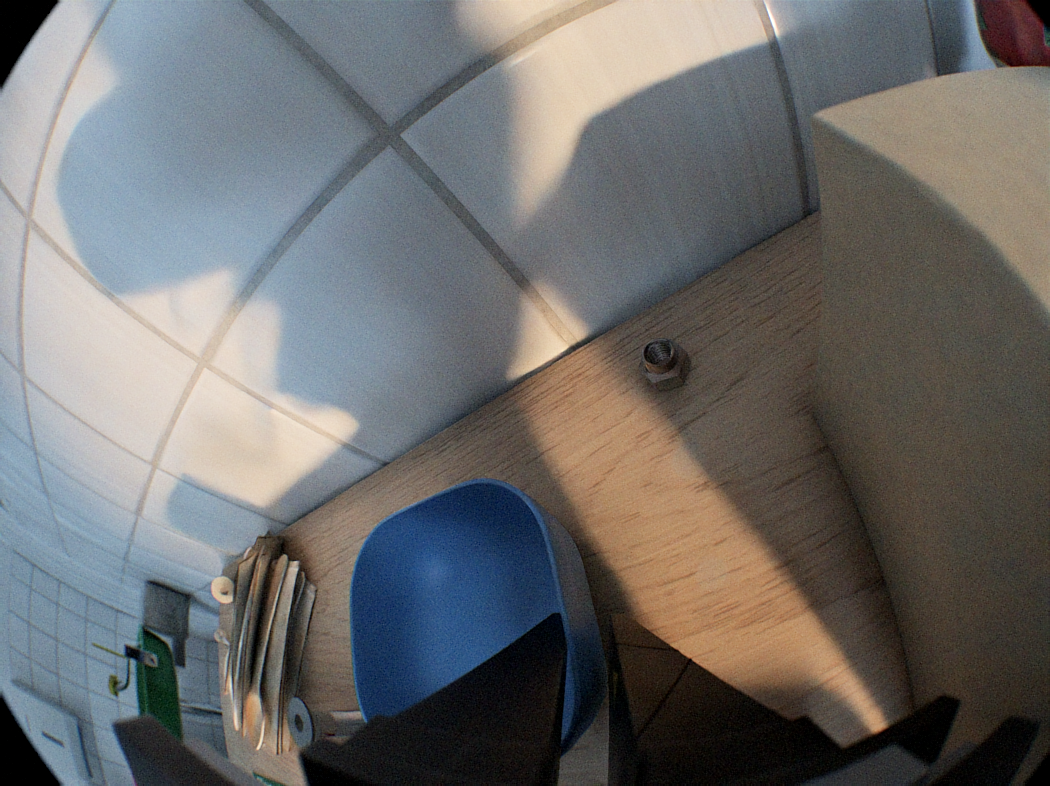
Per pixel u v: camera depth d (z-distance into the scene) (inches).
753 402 5.31
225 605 11.70
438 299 6.40
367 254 5.42
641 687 2.28
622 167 5.25
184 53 2.00
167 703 9.78
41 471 5.59
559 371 7.67
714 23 3.48
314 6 2.44
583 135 4.76
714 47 3.79
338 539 9.01
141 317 4.57
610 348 7.26
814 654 3.23
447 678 5.29
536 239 5.95
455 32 3.30
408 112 4.03
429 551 6.34
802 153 5.32
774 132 4.95
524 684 2.38
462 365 7.68
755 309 5.96
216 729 28.87
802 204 6.19
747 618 3.96
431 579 6.34
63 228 2.41
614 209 5.80
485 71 3.84
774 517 4.41
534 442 7.16
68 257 2.84
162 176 3.14
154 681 10.00
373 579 5.71
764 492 4.64
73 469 6.27
